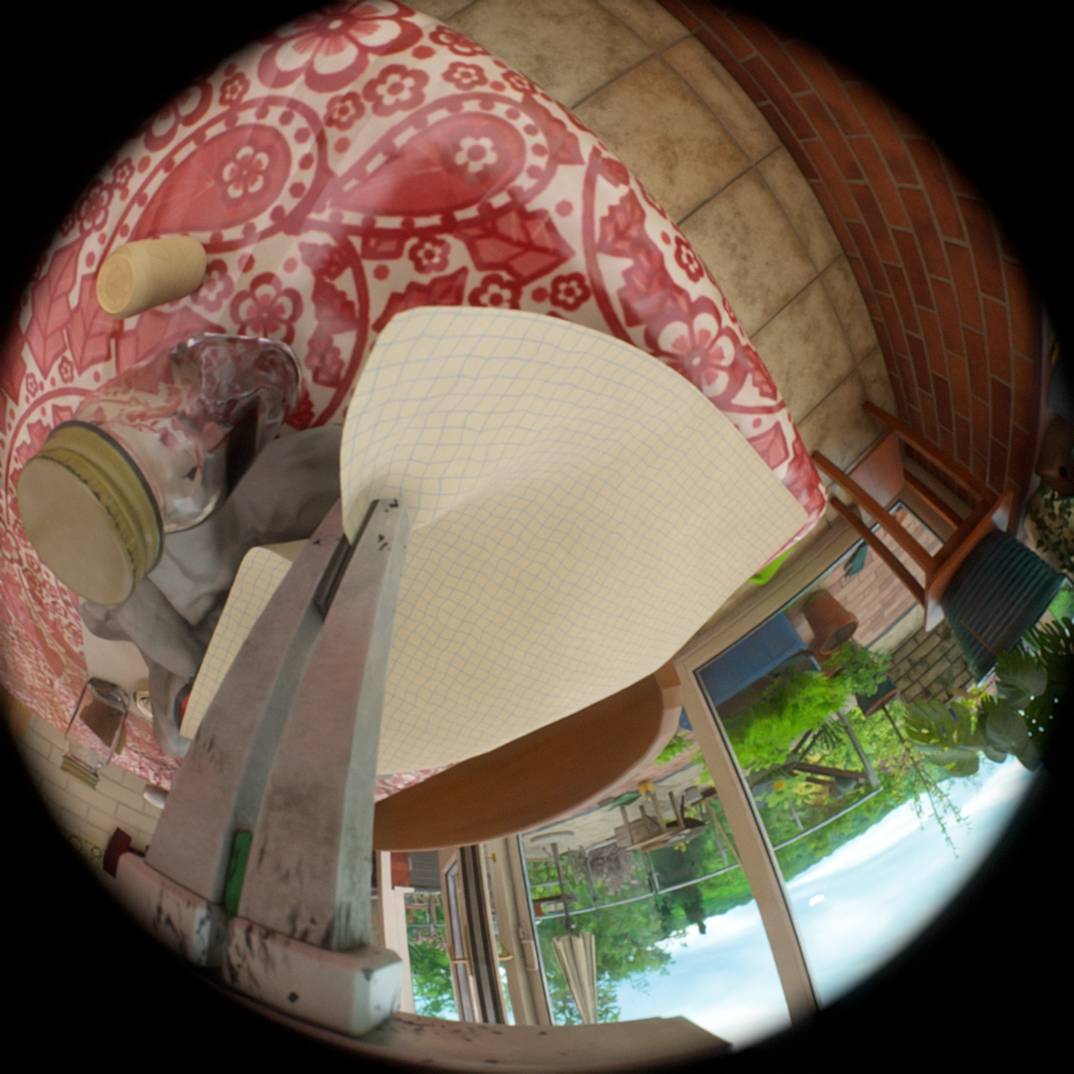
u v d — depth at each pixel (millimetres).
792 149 555
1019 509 580
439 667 166
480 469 106
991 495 597
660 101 517
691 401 130
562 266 107
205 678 133
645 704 264
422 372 69
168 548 117
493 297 113
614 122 551
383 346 55
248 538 147
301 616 68
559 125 82
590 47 431
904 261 549
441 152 80
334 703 56
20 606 143
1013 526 637
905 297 640
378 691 66
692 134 566
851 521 1146
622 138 575
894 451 953
